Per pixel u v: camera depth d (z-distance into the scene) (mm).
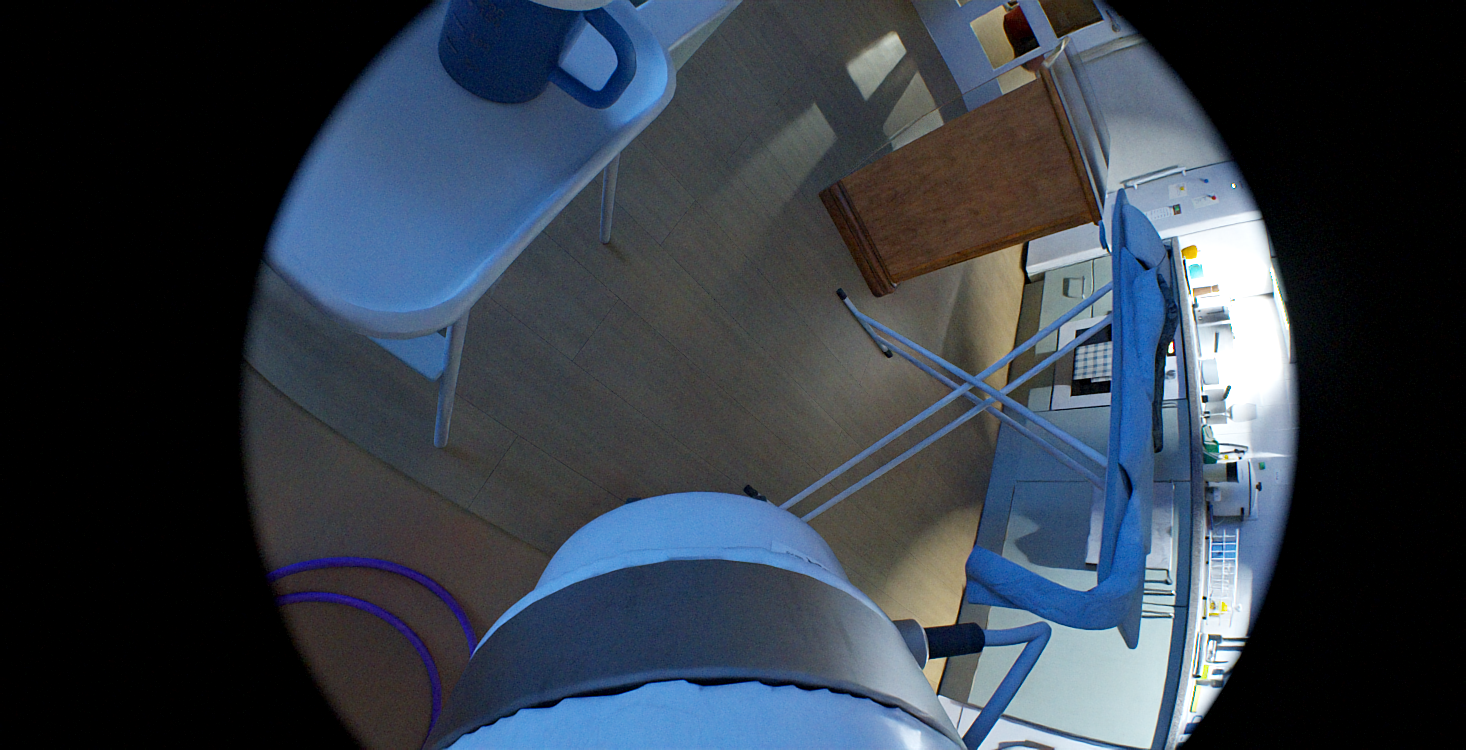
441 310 180
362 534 172
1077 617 572
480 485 827
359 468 174
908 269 1603
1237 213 1933
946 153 1278
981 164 1246
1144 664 1353
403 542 183
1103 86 2229
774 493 1311
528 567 217
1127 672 1376
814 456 1435
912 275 1613
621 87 201
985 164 1240
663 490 1081
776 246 1403
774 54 1484
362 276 171
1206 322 2070
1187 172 2317
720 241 1259
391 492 182
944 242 1467
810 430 1433
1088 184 1115
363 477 175
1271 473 1746
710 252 1233
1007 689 93
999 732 1547
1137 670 1358
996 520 2124
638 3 433
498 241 208
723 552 61
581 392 972
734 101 1340
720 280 1248
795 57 1559
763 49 1450
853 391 1595
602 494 983
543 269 937
